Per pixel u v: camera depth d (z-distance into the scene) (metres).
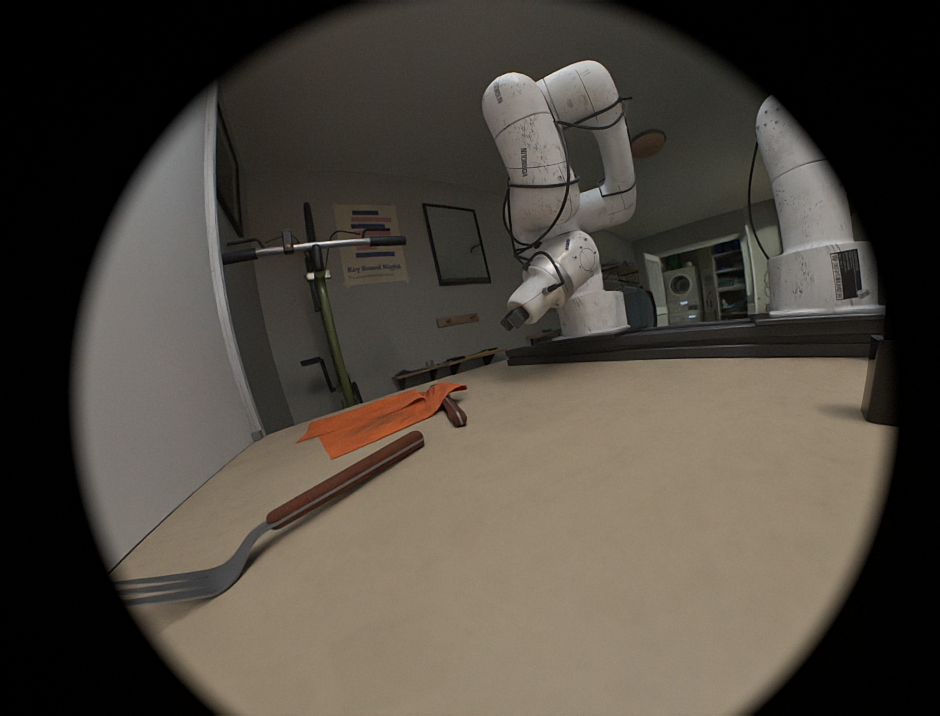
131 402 0.113
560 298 0.305
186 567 0.070
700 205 2.276
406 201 1.479
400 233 1.489
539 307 0.292
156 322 0.159
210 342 0.288
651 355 0.314
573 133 1.223
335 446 0.235
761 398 0.118
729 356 0.228
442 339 1.752
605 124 0.218
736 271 2.915
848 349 0.119
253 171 0.875
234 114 0.522
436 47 0.566
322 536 0.096
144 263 0.136
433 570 0.072
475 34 0.529
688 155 1.352
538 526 0.083
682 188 1.911
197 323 0.252
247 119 0.578
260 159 0.826
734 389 0.145
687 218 2.723
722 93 0.683
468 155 1.368
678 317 3.806
